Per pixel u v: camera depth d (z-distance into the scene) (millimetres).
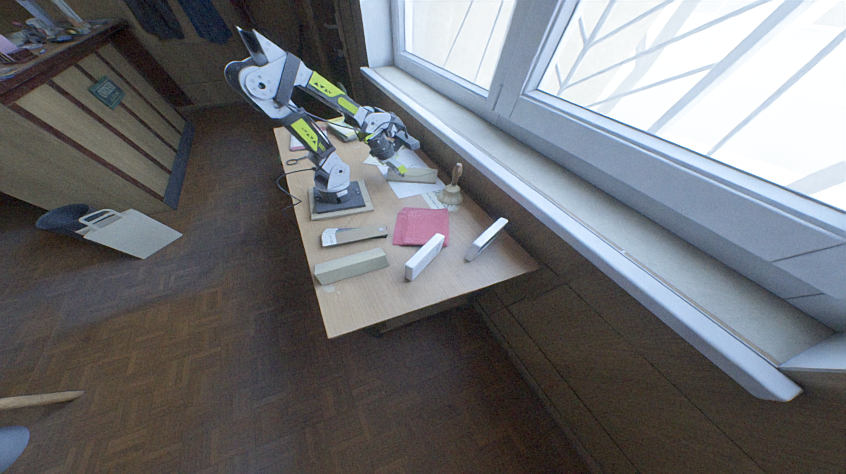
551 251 562
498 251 600
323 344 1086
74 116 1264
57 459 840
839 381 255
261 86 378
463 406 929
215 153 2210
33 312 1201
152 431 888
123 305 1222
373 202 728
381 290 531
